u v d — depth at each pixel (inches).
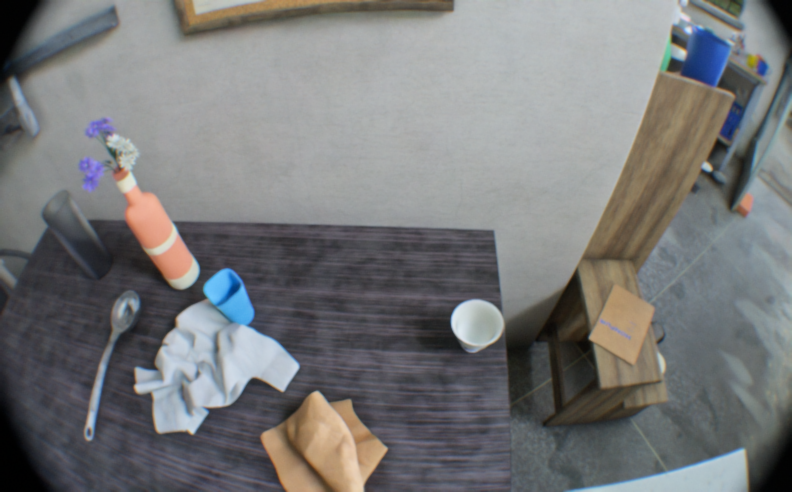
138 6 18.76
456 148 28.47
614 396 36.41
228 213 35.36
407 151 28.99
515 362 53.13
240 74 24.02
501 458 20.12
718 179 78.62
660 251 65.61
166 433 20.38
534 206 32.47
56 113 24.94
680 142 28.09
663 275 61.87
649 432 43.65
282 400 22.70
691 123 26.34
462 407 22.44
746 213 70.91
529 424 46.88
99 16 17.94
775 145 99.28
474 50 22.28
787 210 74.25
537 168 29.27
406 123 27.05
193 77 23.94
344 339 25.66
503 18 20.34
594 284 39.15
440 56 22.83
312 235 31.72
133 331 25.37
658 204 34.21
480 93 24.71
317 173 31.11
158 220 23.33
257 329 26.05
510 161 29.00
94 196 34.07
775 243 66.00
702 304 57.04
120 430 19.91
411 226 35.42
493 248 30.58
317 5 19.78
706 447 39.90
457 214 33.87
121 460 18.42
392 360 24.66
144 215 22.14
